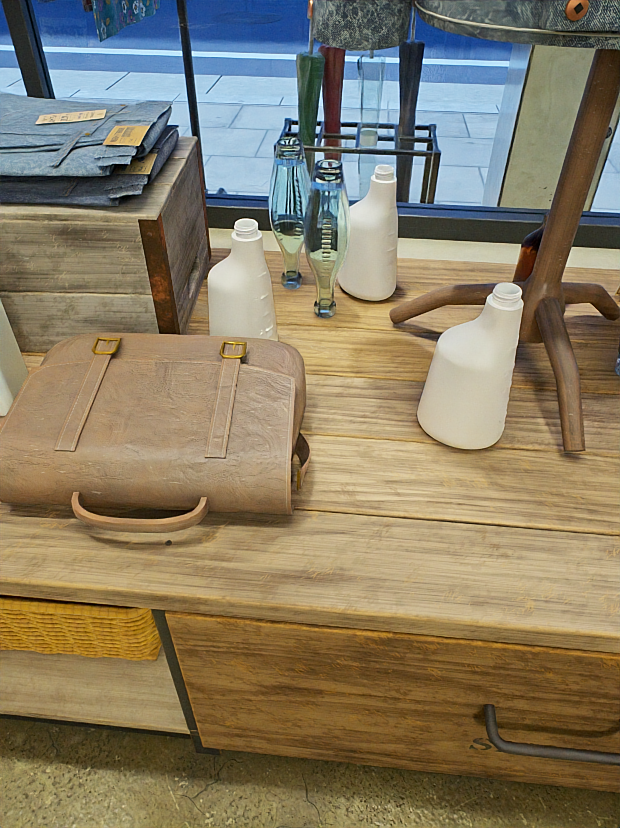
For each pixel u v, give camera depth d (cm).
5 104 81.8
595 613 55.1
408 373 81.4
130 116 77.2
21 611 78.6
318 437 72.0
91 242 73.0
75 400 63.1
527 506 64.4
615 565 59.0
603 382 80.3
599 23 45.3
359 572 58.1
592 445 71.4
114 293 77.9
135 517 62.8
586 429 73.5
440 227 111.7
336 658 60.9
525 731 67.8
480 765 75.6
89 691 86.7
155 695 86.4
